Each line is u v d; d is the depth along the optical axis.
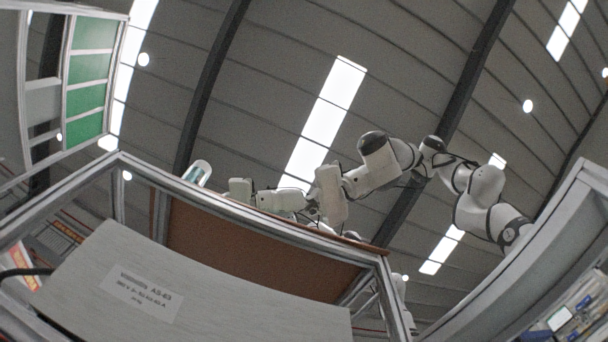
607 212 0.268
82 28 0.883
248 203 0.814
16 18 0.493
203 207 0.457
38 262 4.795
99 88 1.271
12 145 0.742
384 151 0.675
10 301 0.114
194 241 0.536
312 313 0.336
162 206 0.458
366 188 0.738
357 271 0.574
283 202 0.838
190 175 0.576
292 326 0.301
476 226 0.637
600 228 0.336
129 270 0.250
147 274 0.262
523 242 0.336
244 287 0.327
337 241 0.527
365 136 0.697
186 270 0.302
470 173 0.717
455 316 0.406
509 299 0.410
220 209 0.458
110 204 0.461
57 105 1.263
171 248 0.551
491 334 0.495
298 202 0.856
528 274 0.313
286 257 0.551
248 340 0.254
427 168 0.944
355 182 0.717
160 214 0.468
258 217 0.490
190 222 0.511
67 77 0.930
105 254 0.245
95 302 0.187
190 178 0.567
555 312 1.767
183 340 0.213
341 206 0.729
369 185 0.740
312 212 0.683
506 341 0.464
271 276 0.582
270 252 0.544
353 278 0.586
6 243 0.160
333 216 0.719
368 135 0.692
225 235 0.525
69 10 0.730
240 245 0.537
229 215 0.473
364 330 10.947
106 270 0.228
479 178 0.660
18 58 0.564
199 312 0.257
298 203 0.857
